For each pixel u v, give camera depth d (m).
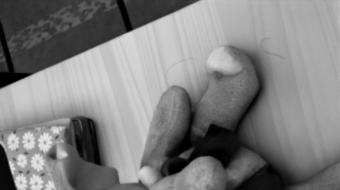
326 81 0.425
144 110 0.525
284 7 0.445
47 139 0.504
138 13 1.477
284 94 0.444
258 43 0.458
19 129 0.530
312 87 0.431
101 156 0.555
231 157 0.390
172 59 0.507
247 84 0.427
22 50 1.739
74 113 0.577
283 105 0.445
